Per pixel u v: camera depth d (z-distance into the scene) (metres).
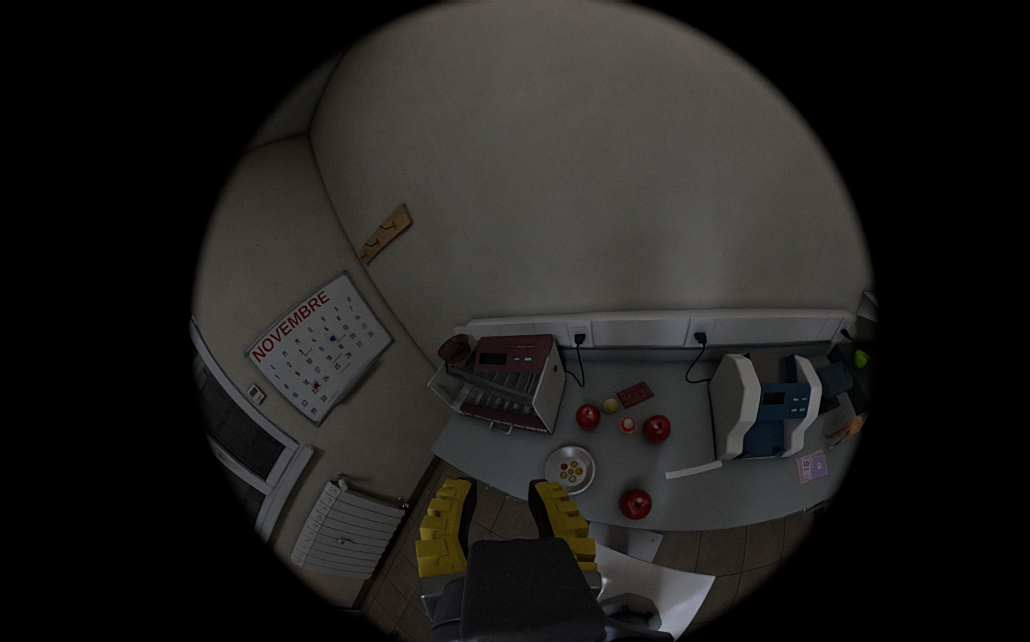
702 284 0.407
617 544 0.617
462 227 0.557
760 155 0.134
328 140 0.345
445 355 0.629
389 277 0.889
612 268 0.491
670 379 0.546
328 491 0.487
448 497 0.072
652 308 0.520
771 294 0.307
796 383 0.180
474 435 0.612
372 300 1.007
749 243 0.277
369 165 0.448
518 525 0.865
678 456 0.357
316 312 0.668
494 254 0.592
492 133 0.332
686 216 0.325
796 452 0.156
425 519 0.051
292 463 0.410
